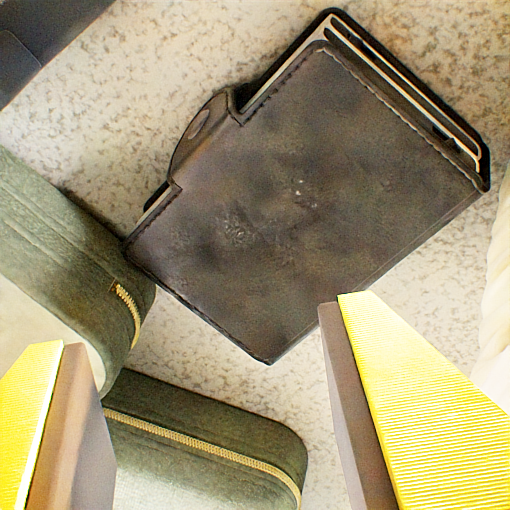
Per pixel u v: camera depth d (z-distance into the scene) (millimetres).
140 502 343
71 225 320
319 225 287
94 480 79
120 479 341
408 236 283
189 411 368
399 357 72
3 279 291
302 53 257
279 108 268
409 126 263
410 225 281
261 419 375
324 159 274
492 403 65
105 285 317
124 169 324
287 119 269
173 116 309
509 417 63
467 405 65
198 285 310
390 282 329
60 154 326
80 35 299
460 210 275
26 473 67
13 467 67
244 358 363
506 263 242
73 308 298
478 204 304
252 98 289
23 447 69
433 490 57
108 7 282
